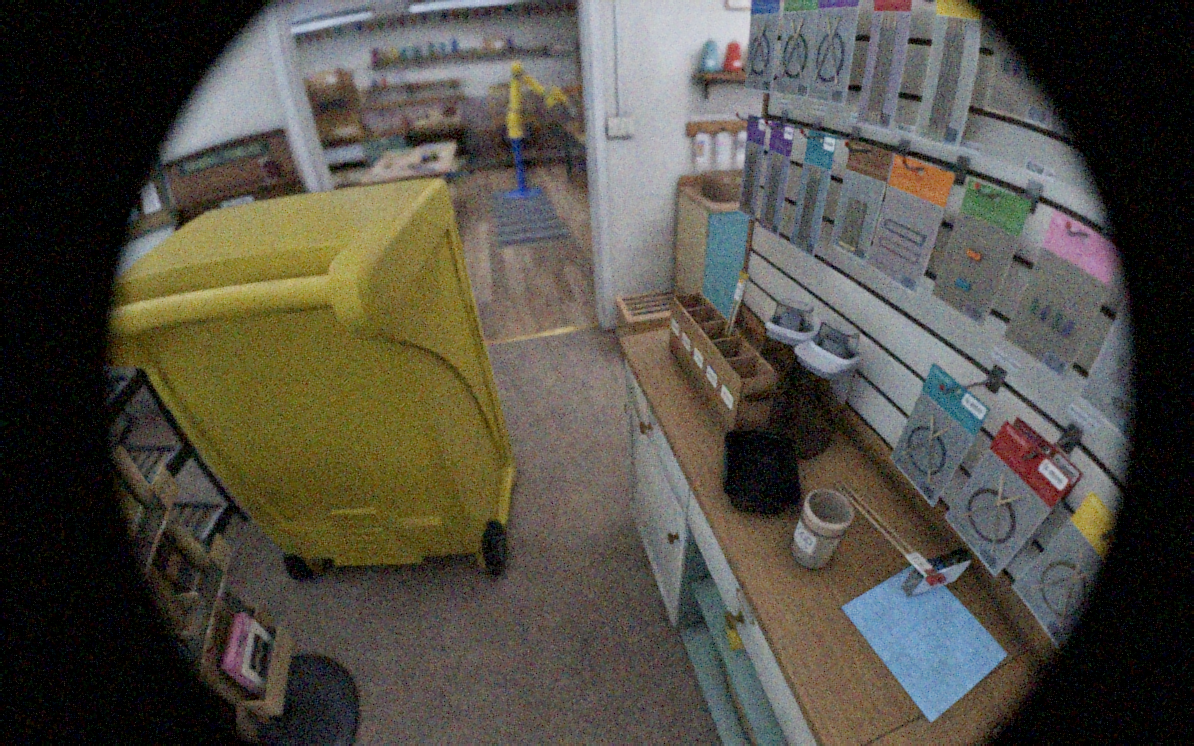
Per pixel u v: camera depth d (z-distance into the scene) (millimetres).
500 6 6401
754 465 955
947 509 767
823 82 754
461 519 1430
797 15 782
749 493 895
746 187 1103
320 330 997
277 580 1648
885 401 886
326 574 1679
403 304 1001
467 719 1286
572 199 5752
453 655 1445
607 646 1468
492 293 3622
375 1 4772
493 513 1743
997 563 584
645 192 2631
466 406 1493
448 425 1305
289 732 1171
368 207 1069
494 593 1627
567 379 2665
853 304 928
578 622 1537
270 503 1360
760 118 988
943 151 644
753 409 970
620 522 1863
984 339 646
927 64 624
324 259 896
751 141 1045
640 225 2742
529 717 1294
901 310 813
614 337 3027
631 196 2624
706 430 1046
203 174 1909
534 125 7128
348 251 837
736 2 2132
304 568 1605
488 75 6946
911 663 616
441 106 7025
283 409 1129
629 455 1628
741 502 836
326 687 1311
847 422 1012
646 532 1620
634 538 1801
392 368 1078
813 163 843
